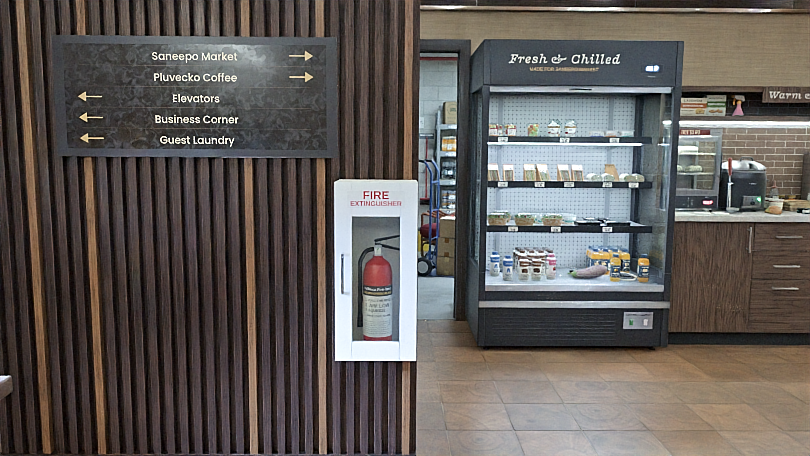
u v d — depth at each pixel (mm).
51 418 2486
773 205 4409
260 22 2302
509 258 4221
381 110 2341
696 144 4634
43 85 2321
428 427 2992
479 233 4038
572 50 3904
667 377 3678
